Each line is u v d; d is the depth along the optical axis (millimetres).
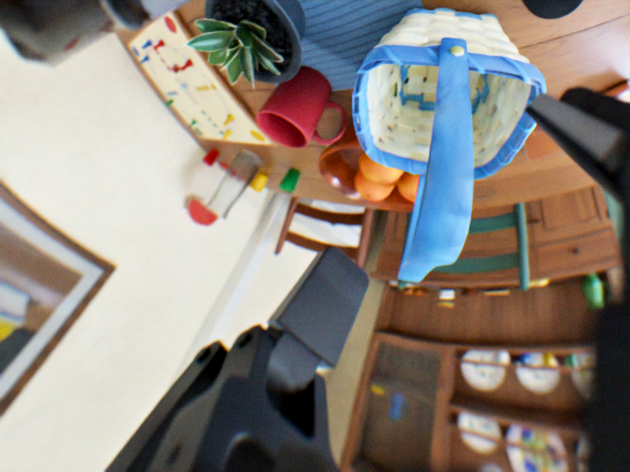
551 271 580
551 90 270
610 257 458
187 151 707
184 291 389
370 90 228
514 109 186
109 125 490
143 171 528
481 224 529
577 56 240
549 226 802
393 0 278
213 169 769
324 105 338
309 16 320
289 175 536
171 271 405
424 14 241
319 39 332
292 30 258
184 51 439
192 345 266
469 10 259
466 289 744
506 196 406
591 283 434
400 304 917
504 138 197
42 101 319
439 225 63
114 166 448
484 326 597
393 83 268
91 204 326
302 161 522
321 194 606
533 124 154
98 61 523
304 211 788
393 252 1083
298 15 296
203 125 593
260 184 625
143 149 563
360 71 179
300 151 499
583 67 243
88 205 316
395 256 1052
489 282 686
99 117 469
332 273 52
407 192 337
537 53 255
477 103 280
